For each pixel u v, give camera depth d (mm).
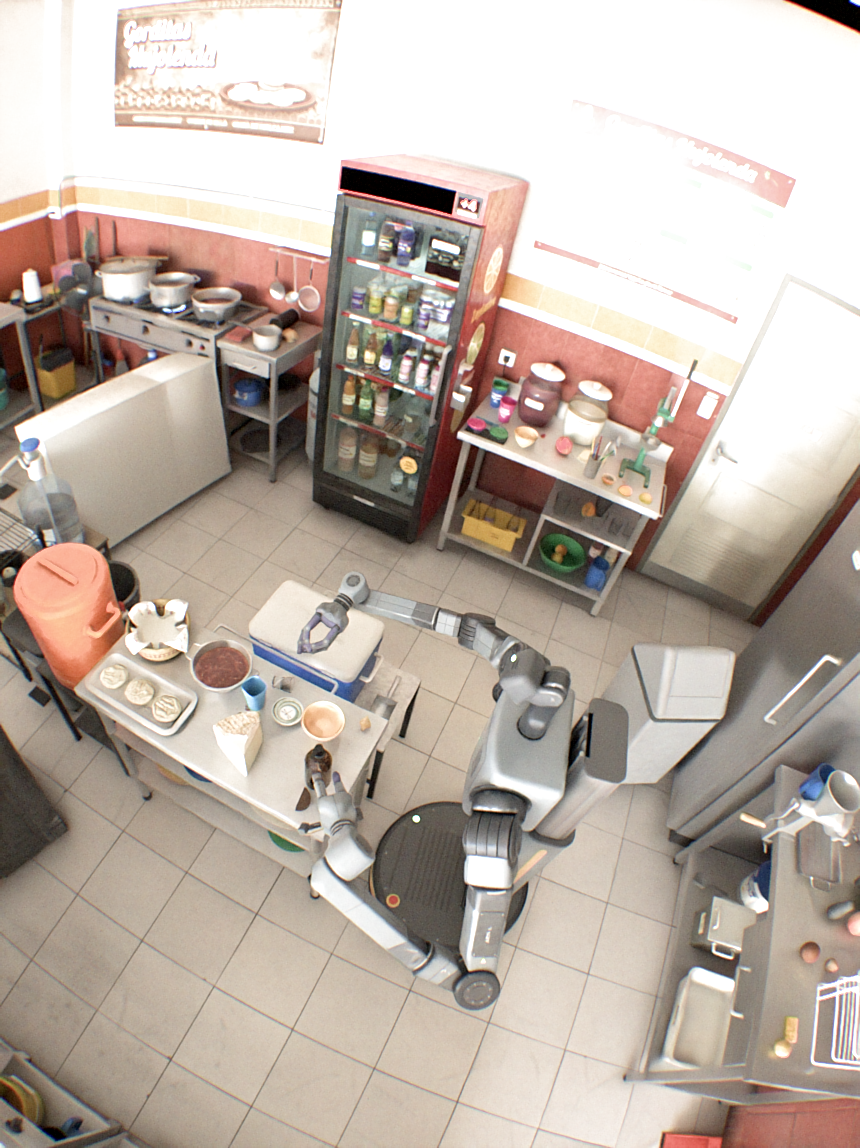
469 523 3432
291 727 1681
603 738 1236
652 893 2318
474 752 1444
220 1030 1674
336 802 1203
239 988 1797
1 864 1743
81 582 1690
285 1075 1610
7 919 1723
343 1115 1545
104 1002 1632
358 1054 1712
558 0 1928
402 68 2377
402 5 2148
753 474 3065
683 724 2282
